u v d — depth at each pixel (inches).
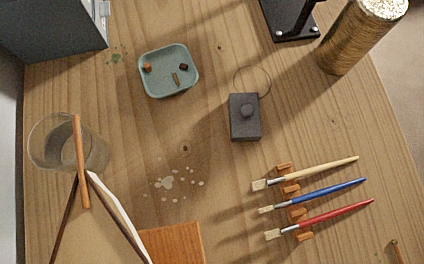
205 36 17.15
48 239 13.33
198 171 14.67
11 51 14.69
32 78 16.00
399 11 11.31
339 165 14.60
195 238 12.56
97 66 16.34
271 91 16.16
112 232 7.30
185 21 17.46
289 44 17.19
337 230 13.93
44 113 15.35
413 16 62.54
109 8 17.68
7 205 13.45
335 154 15.16
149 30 17.19
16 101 15.89
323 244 13.71
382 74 57.23
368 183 14.71
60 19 13.32
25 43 14.35
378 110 16.06
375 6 11.34
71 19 13.53
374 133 15.60
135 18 17.46
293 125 15.59
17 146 15.24
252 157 14.98
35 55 15.56
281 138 15.34
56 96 15.69
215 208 14.13
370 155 15.20
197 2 17.97
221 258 13.40
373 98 16.28
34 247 13.19
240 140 14.83
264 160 14.95
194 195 14.30
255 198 14.34
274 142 15.26
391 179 14.81
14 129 15.24
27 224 13.50
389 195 14.54
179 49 16.40
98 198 7.48
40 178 14.24
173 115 15.54
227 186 14.48
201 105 15.77
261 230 13.86
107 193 7.54
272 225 13.95
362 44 13.06
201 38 17.10
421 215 14.25
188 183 14.47
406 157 15.22
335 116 15.84
